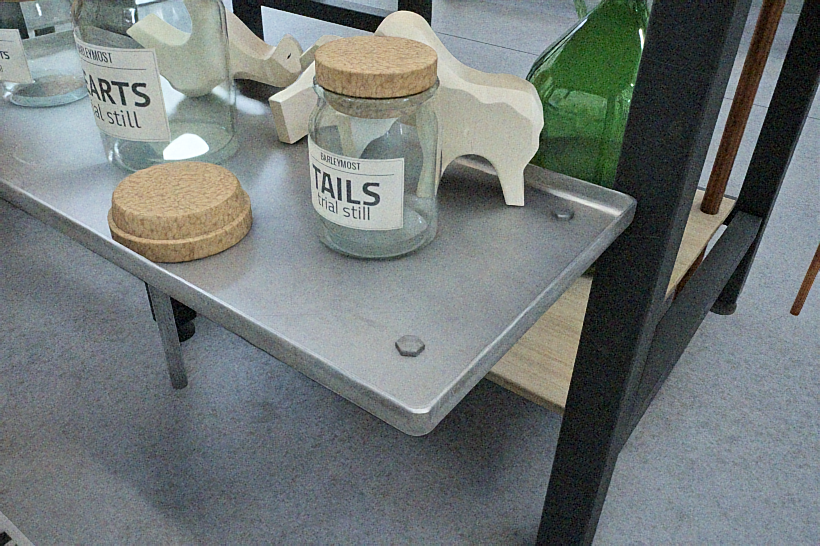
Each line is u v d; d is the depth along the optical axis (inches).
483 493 27.66
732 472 28.86
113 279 39.11
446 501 27.30
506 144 15.21
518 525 26.48
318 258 14.06
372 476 28.22
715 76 13.68
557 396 22.77
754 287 40.07
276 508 26.84
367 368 11.39
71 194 16.02
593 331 18.26
